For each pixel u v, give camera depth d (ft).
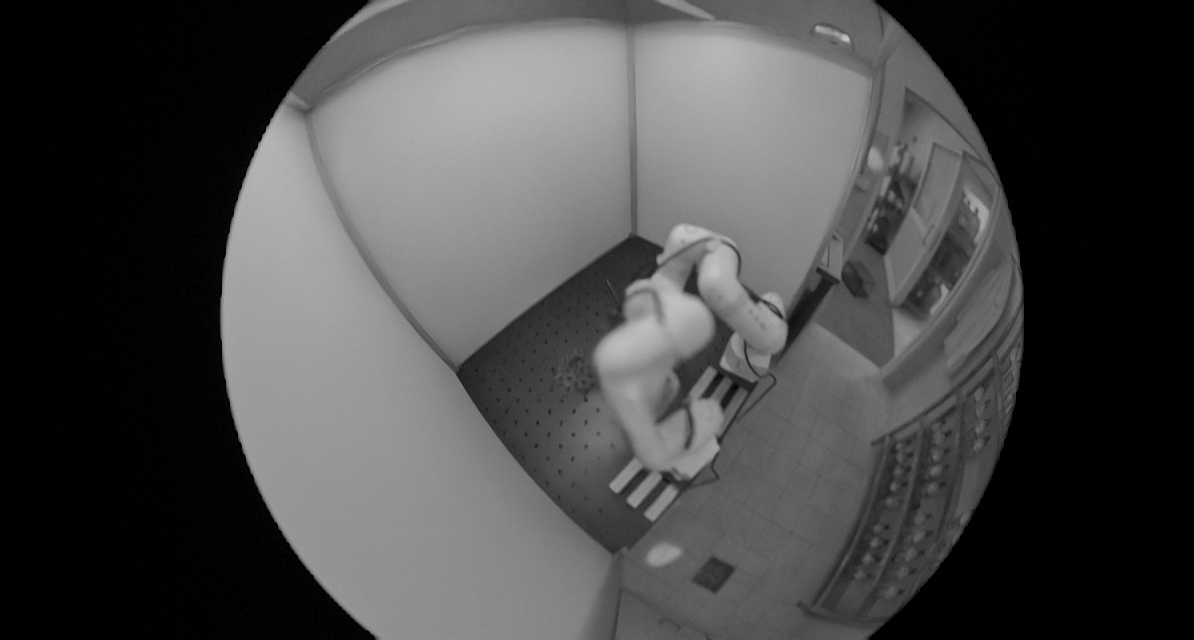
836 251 3.846
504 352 2.938
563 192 2.800
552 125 2.164
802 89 1.360
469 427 1.655
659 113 2.561
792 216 2.323
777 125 1.800
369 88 0.683
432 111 1.242
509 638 0.220
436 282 2.132
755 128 1.981
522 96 1.732
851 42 1.286
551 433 2.348
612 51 1.959
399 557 0.230
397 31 0.989
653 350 1.056
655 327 1.096
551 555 0.882
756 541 3.266
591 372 2.656
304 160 0.447
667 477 1.961
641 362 1.027
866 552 1.949
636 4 3.112
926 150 3.986
